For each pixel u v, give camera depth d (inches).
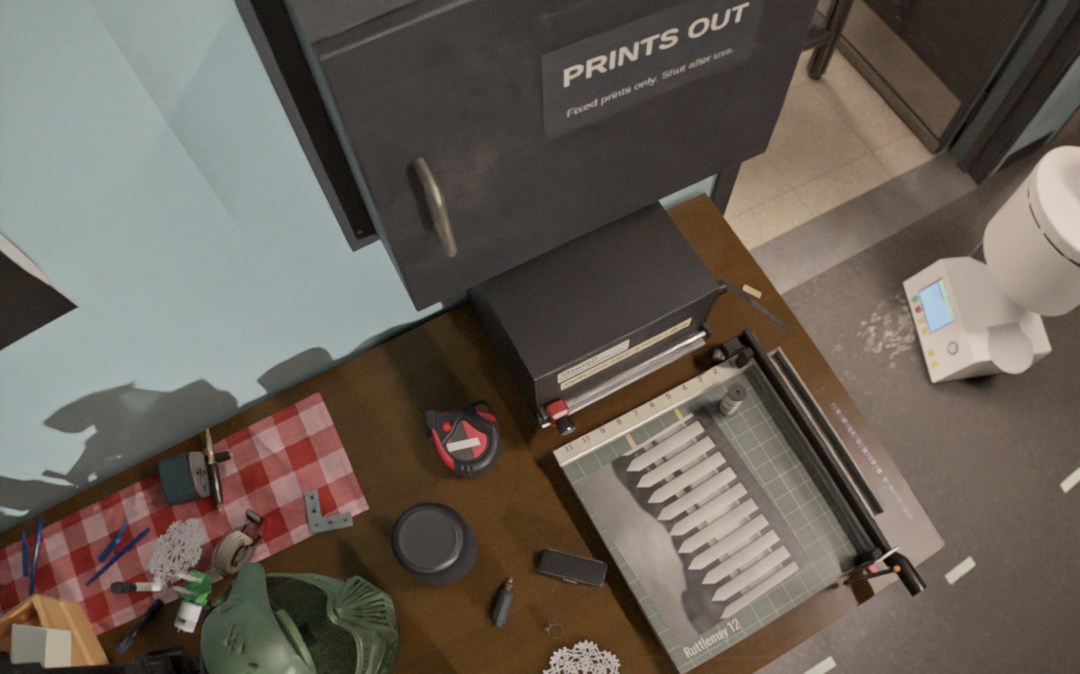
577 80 24.01
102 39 19.51
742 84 28.93
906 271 77.25
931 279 72.10
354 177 29.41
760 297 44.51
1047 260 53.34
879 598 64.12
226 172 27.01
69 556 39.20
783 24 26.51
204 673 32.35
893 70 82.65
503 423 41.97
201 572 38.89
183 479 38.78
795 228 79.59
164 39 20.75
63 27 18.42
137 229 26.93
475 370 43.24
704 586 36.96
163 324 32.70
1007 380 71.92
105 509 40.34
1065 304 56.46
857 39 85.73
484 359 43.49
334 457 41.40
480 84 22.05
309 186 30.12
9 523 40.24
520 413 42.17
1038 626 61.78
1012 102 69.70
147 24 19.97
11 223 23.11
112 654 37.00
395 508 40.23
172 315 32.51
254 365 39.83
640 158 30.26
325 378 43.31
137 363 34.10
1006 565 64.43
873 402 71.66
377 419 42.25
